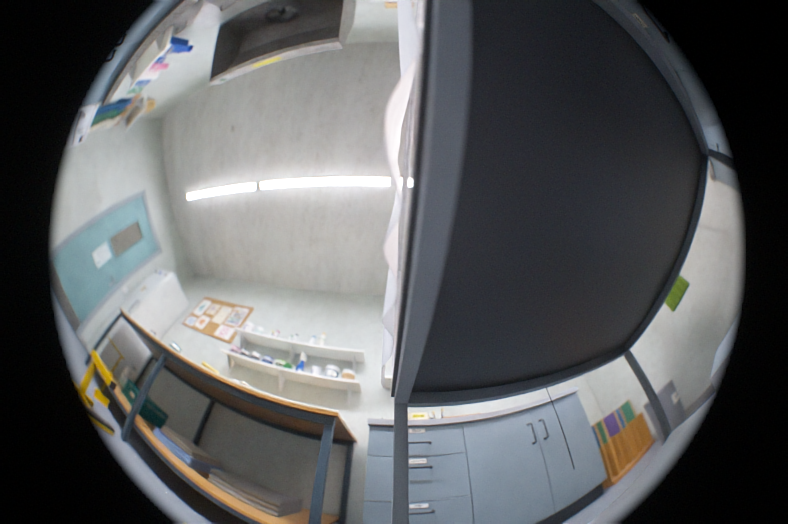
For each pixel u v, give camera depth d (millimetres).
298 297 2412
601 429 560
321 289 2567
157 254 1671
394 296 378
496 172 225
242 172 1799
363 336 1982
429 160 190
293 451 892
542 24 108
